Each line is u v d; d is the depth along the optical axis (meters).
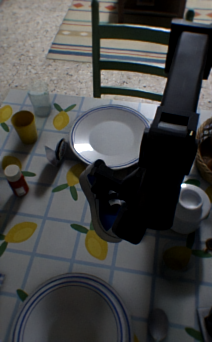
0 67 2.366
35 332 0.626
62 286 0.664
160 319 0.660
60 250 0.753
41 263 0.736
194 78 0.446
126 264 0.731
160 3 2.587
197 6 2.811
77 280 0.668
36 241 0.768
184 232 0.757
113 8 2.817
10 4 2.902
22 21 2.731
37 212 0.814
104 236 0.592
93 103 1.044
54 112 1.023
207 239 0.759
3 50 2.490
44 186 0.859
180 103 0.423
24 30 2.649
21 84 2.248
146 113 1.013
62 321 0.649
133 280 0.710
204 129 0.899
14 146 0.943
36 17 2.764
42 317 0.643
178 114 0.407
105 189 0.532
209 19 2.684
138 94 1.295
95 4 1.044
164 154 0.395
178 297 0.687
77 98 1.060
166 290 0.696
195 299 0.684
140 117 0.964
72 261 0.737
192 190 0.724
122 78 2.267
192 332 0.647
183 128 0.396
